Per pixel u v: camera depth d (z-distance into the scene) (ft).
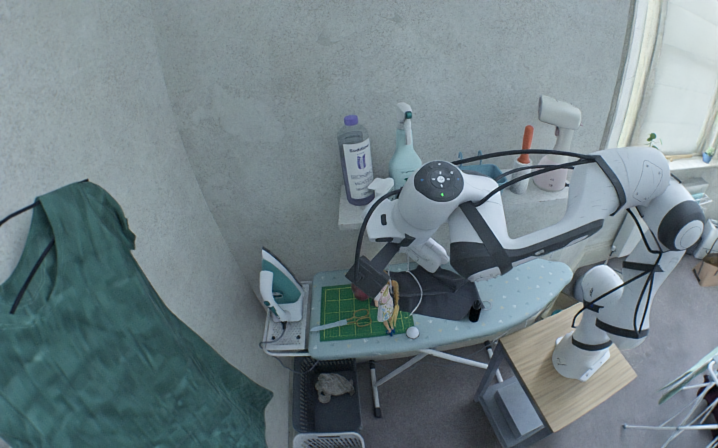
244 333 3.038
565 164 1.459
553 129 3.081
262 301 3.738
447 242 3.726
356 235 3.369
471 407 4.427
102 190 1.042
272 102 2.327
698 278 6.273
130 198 1.500
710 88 4.882
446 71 2.515
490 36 2.393
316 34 2.099
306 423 3.723
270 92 2.273
